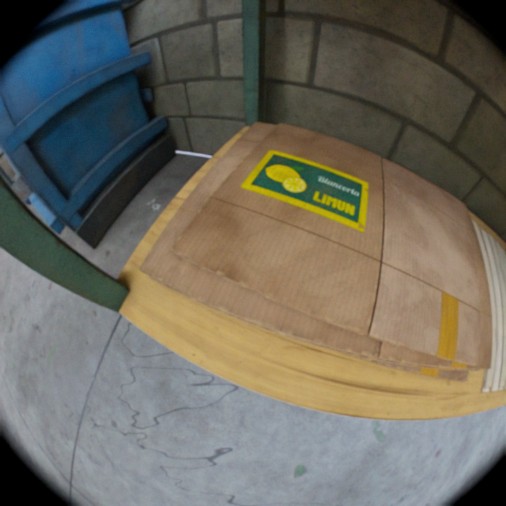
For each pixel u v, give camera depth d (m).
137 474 0.194
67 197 0.377
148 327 0.228
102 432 0.246
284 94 0.439
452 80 0.165
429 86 0.224
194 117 0.616
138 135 0.536
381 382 0.190
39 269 0.101
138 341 0.406
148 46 0.335
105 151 0.464
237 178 0.279
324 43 0.266
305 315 0.192
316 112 0.454
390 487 0.155
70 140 0.316
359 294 0.193
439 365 0.147
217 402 0.348
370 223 0.242
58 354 0.338
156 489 0.176
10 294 0.392
